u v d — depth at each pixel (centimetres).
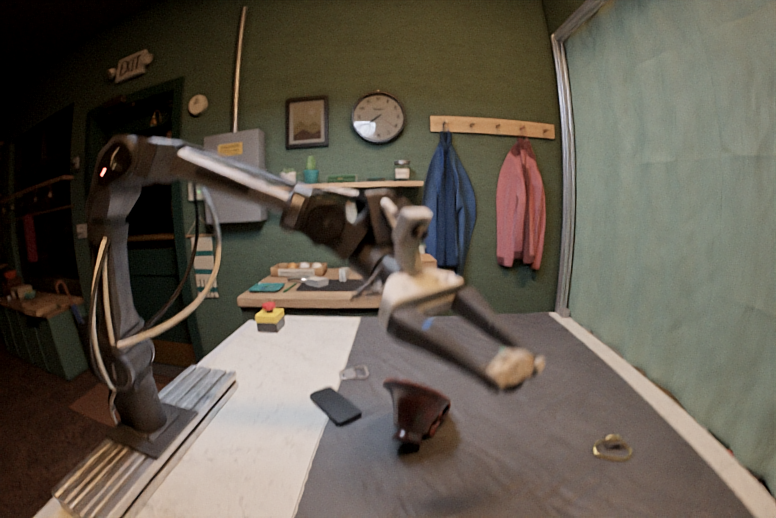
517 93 160.1
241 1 149.3
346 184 154.2
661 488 23.1
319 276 160.6
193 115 164.2
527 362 24.7
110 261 29.4
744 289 26.4
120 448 30.1
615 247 66.7
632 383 49.7
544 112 161.6
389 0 150.3
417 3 150.5
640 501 22.9
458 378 62.2
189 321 187.5
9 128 158.0
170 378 196.4
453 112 163.5
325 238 35.7
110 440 30.9
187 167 31.3
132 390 32.6
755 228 24.0
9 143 161.4
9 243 182.4
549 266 178.7
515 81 158.7
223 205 163.7
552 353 68.5
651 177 50.7
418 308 29.4
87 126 161.8
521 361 24.7
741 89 21.2
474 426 46.6
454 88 160.8
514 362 24.6
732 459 19.6
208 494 30.3
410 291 30.4
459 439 43.9
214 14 150.6
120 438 31.5
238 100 158.6
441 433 45.7
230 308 186.5
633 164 57.7
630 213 60.7
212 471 34.8
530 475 33.9
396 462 39.7
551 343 73.8
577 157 82.5
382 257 35.8
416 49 156.7
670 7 30.3
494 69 157.8
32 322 149.2
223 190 32.8
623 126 58.4
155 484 28.4
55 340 151.8
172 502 27.1
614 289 66.9
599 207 74.2
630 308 60.8
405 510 30.8
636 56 46.3
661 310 49.0
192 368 56.9
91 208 28.2
